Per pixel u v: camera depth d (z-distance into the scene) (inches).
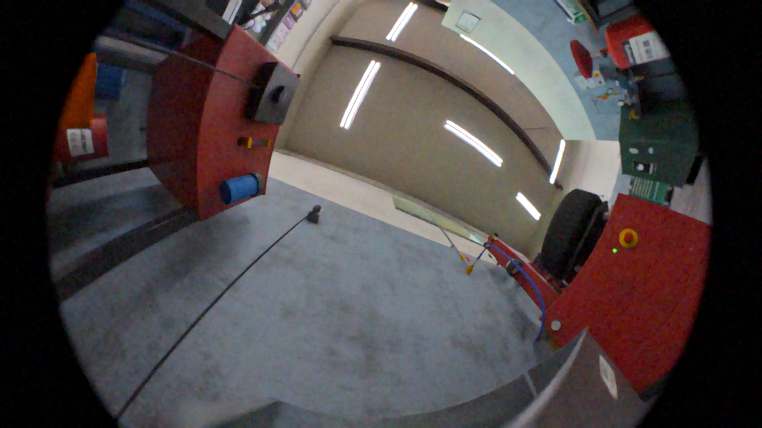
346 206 44.29
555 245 16.24
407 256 32.16
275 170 47.99
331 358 9.12
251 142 11.78
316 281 17.09
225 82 5.04
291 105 81.22
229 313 7.46
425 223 62.36
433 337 14.62
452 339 14.65
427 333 15.11
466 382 8.33
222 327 5.97
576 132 31.72
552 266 17.04
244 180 11.63
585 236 9.77
